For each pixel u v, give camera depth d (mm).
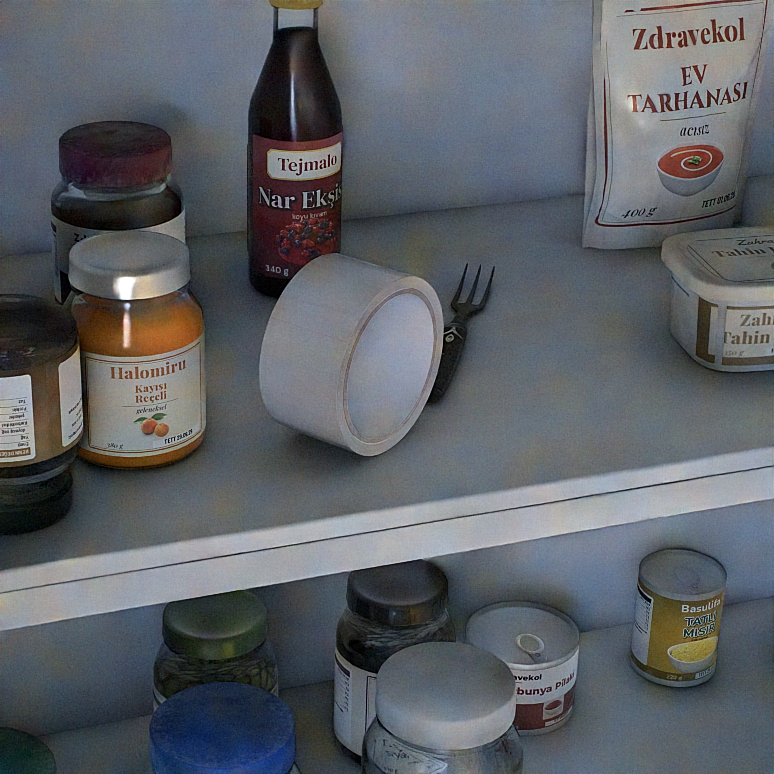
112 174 1049
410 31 1248
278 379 939
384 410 989
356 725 1315
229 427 993
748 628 1506
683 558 1449
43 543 883
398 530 929
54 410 865
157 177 1063
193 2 1188
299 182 1106
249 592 1284
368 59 1246
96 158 1046
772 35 1348
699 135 1203
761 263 1073
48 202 1211
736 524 1534
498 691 1136
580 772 1335
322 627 1432
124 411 929
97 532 894
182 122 1220
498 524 949
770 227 1120
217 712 1109
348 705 1315
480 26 1265
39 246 1222
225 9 1197
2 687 1355
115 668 1382
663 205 1220
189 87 1211
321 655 1443
